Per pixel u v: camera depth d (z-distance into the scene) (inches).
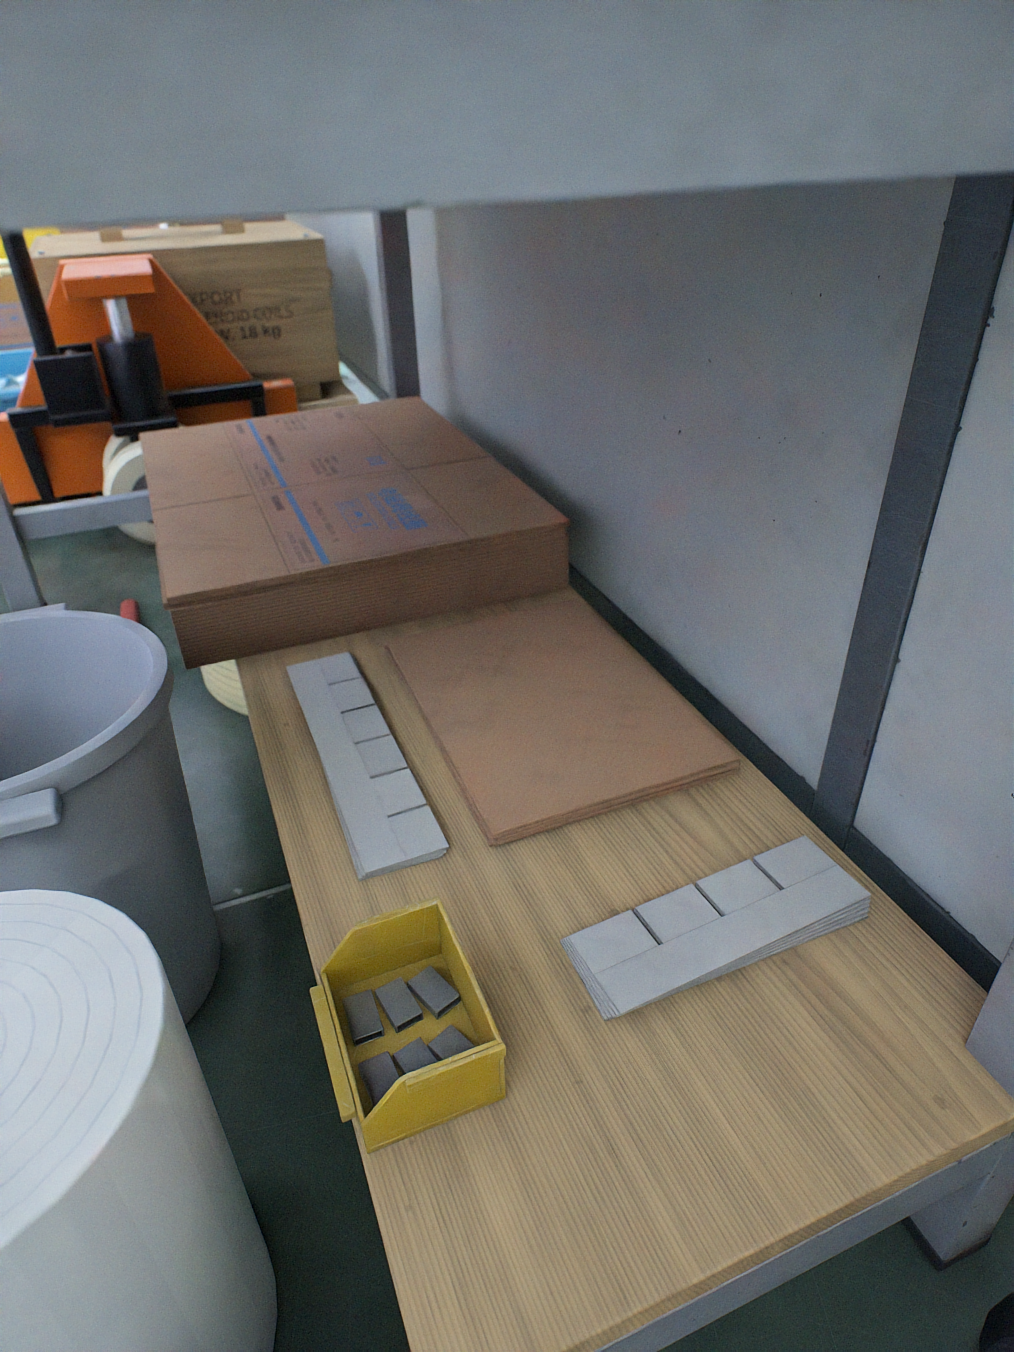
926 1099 17.48
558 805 24.30
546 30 7.05
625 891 22.31
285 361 64.66
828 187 21.22
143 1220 13.87
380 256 47.40
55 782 19.71
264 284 61.53
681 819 24.53
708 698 31.81
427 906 19.51
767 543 26.65
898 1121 17.11
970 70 8.67
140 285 50.87
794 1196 15.98
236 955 29.47
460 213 44.44
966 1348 19.74
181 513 36.35
